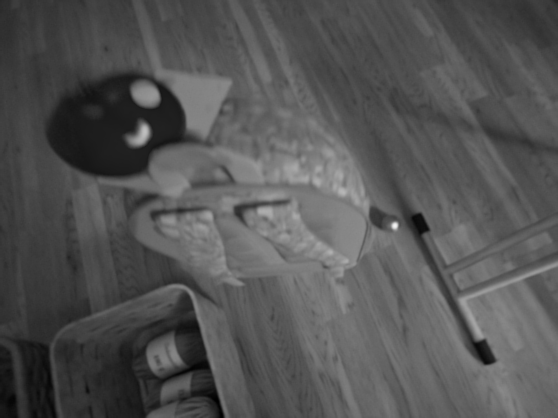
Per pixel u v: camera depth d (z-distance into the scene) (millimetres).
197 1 902
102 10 901
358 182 357
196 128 285
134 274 680
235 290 666
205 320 496
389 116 778
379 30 857
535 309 641
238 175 255
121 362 594
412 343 628
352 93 799
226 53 846
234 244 409
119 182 272
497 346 623
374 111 783
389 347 627
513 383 603
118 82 211
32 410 441
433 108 782
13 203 735
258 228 314
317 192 296
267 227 314
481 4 875
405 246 684
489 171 730
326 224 367
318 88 806
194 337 570
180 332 576
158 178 248
